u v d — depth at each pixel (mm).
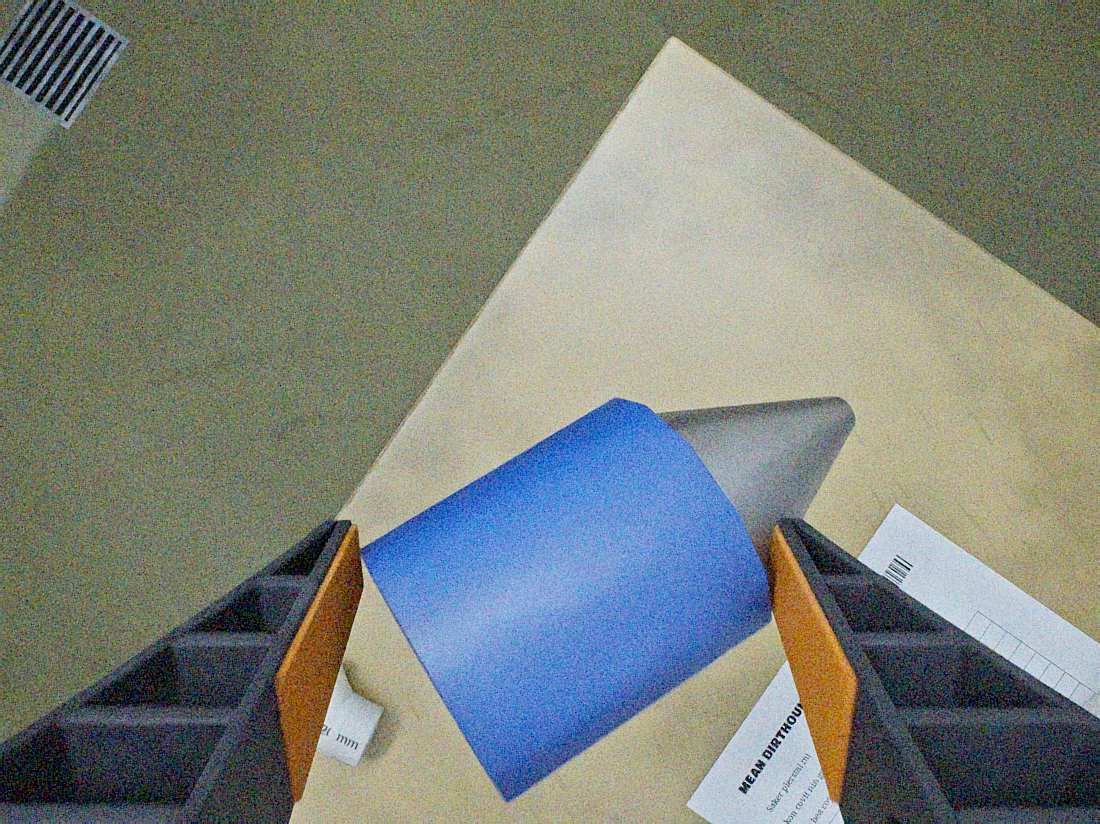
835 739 113
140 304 1288
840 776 114
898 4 1278
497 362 430
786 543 141
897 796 95
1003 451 427
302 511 1283
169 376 1287
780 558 141
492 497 141
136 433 1287
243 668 117
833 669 114
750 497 144
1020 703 106
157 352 1287
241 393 1285
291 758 114
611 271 430
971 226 1274
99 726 101
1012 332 427
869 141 1277
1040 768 101
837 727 112
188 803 88
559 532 134
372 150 1285
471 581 131
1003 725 99
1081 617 426
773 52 1279
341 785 430
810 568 132
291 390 1284
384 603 430
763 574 139
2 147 1292
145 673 112
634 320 429
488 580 131
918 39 1277
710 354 429
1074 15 1275
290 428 1284
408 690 430
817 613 122
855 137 1277
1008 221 1274
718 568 136
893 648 114
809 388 428
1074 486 426
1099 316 1271
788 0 1280
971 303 428
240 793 98
